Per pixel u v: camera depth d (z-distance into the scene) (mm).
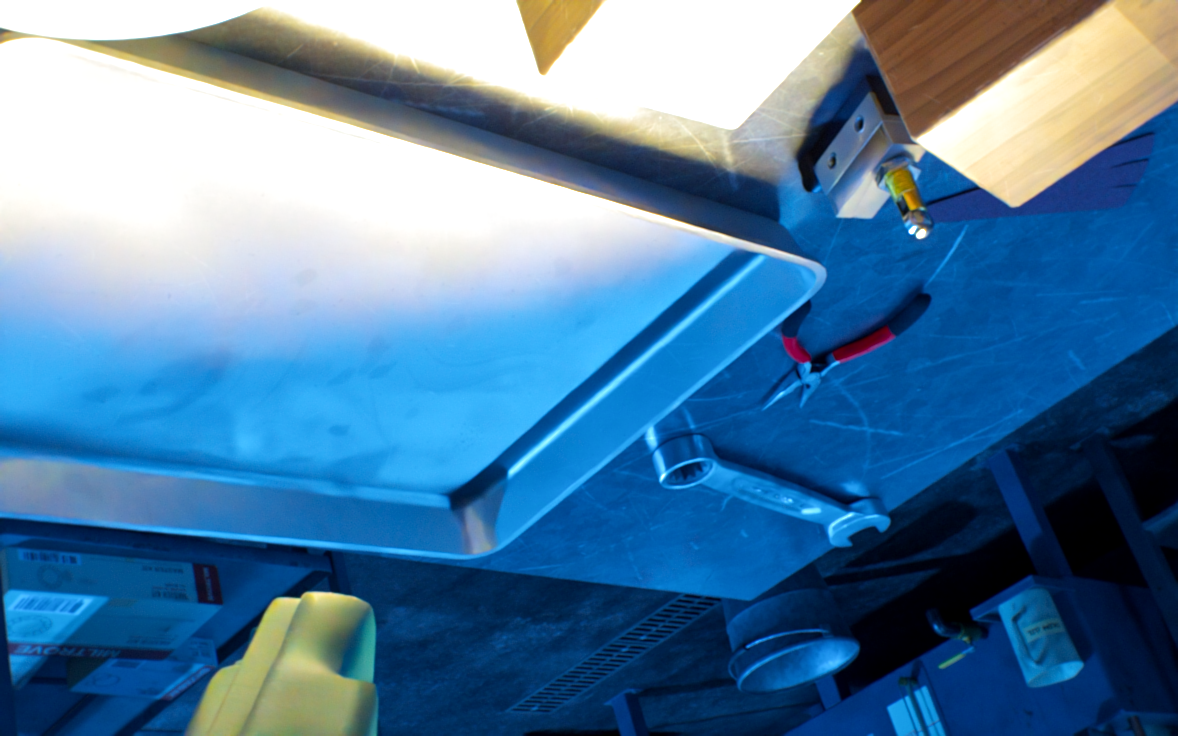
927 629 4303
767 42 549
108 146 631
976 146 638
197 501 850
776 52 555
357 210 708
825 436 1040
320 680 153
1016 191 675
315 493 904
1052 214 880
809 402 993
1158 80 634
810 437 1036
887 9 646
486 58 650
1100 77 621
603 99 692
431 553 944
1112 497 3401
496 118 684
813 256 787
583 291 814
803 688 4443
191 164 653
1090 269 947
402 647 3411
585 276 803
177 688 2717
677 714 4329
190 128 635
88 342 736
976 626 3304
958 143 633
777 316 821
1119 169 857
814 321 908
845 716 3551
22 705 2728
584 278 804
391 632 3327
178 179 659
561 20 527
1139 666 3244
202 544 2403
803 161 767
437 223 733
